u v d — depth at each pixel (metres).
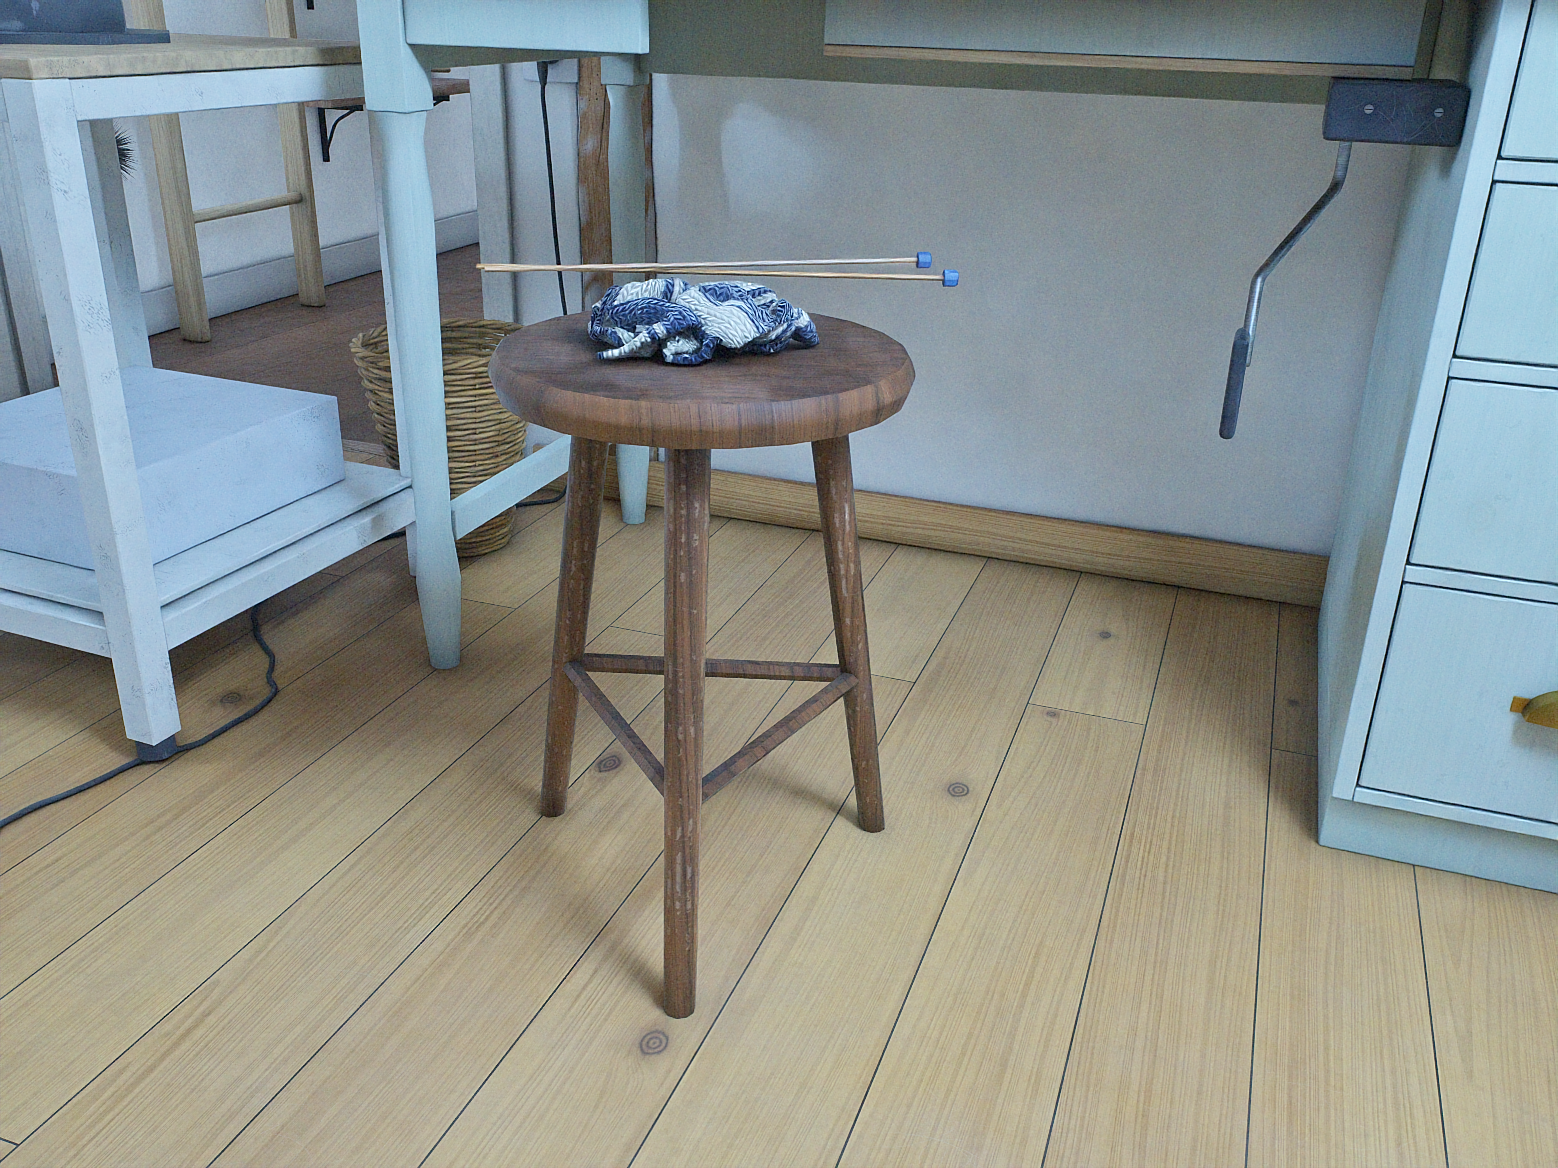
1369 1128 0.924
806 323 0.966
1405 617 1.116
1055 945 1.094
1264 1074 0.968
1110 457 1.745
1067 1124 0.920
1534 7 0.936
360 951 1.066
